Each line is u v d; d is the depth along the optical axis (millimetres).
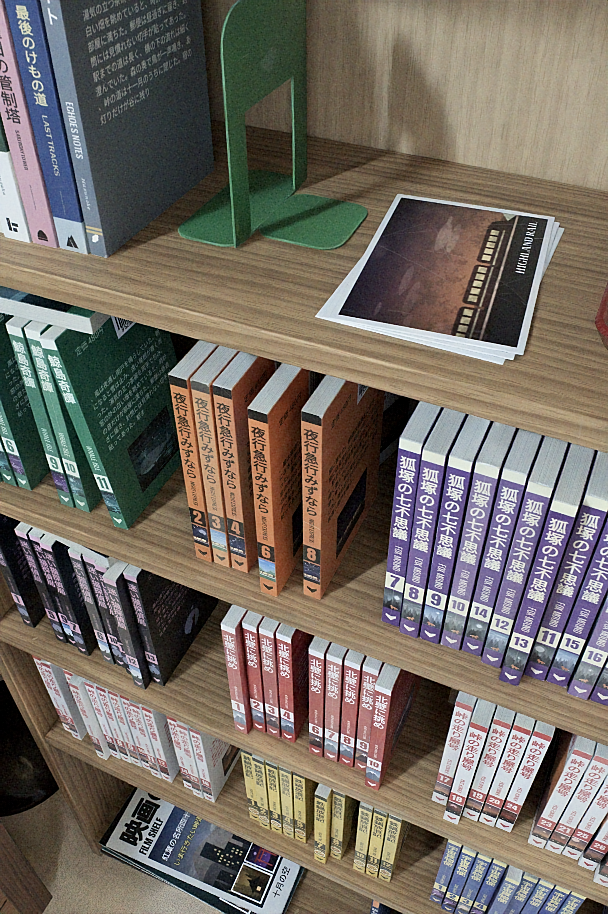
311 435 483
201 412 510
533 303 431
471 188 533
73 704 977
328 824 847
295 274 458
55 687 938
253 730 775
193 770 919
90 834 1240
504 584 491
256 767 835
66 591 758
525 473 434
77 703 916
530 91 512
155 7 445
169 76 476
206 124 529
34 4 383
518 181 540
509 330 414
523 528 454
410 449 457
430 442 452
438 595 527
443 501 469
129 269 465
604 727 516
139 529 641
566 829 655
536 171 544
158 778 987
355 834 936
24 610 840
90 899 1258
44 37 393
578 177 535
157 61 461
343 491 562
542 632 508
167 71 473
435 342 409
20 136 438
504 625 516
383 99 557
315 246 477
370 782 725
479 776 656
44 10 384
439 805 720
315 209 510
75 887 1271
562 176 539
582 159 526
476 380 389
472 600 535
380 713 638
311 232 489
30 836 1329
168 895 1262
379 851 846
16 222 481
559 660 521
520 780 637
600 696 523
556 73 499
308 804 872
